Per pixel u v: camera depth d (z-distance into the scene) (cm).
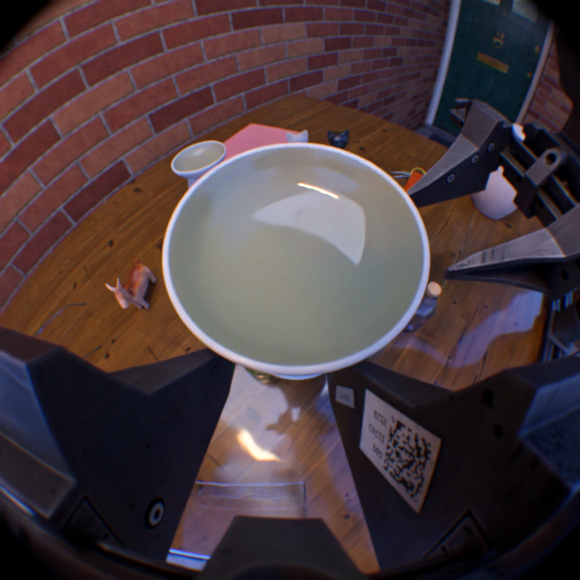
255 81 68.4
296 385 29.7
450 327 31.8
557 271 8.7
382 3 68.3
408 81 137.4
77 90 32.6
